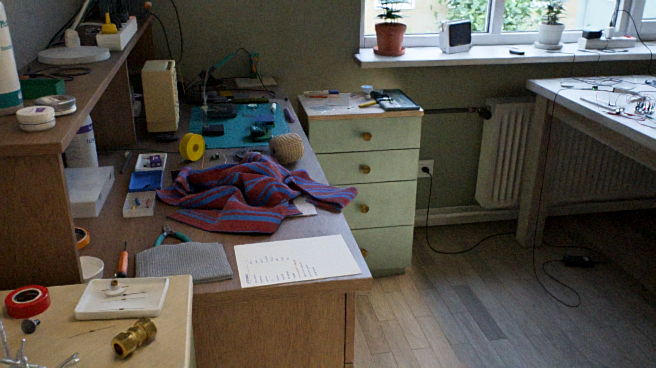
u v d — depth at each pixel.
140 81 2.100
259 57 2.433
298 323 1.055
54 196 0.891
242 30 2.379
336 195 1.302
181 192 1.312
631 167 2.821
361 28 2.590
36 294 0.845
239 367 1.068
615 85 2.402
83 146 1.433
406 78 2.584
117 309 0.827
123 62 1.560
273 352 1.069
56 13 1.746
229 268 1.041
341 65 2.509
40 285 0.853
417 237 2.773
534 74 2.689
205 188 1.344
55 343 0.763
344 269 1.049
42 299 0.820
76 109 1.007
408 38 2.645
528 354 2.006
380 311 2.227
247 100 2.050
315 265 1.060
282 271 1.041
